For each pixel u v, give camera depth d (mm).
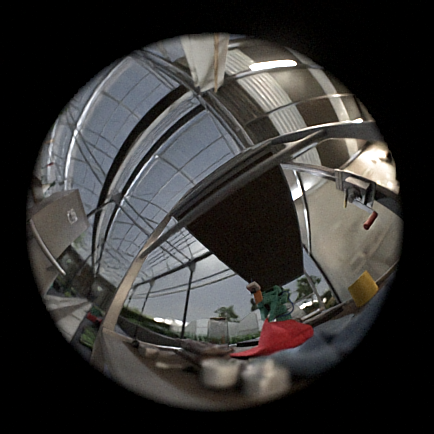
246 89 1087
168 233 208
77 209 289
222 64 259
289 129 1466
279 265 708
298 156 1616
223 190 165
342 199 1278
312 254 1283
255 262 670
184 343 119
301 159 1801
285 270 759
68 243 224
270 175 385
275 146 1748
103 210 1899
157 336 1696
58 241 155
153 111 954
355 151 1069
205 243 575
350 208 1038
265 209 467
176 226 200
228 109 880
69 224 236
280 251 621
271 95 1070
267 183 404
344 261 778
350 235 867
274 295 246
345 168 1448
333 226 1230
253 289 288
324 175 411
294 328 105
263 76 773
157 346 115
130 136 1116
